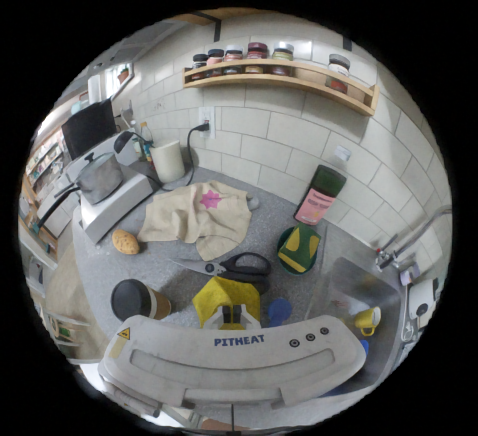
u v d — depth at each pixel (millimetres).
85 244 225
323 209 262
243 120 280
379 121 87
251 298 197
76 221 273
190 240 271
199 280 225
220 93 239
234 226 306
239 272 236
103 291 166
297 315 185
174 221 296
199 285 218
